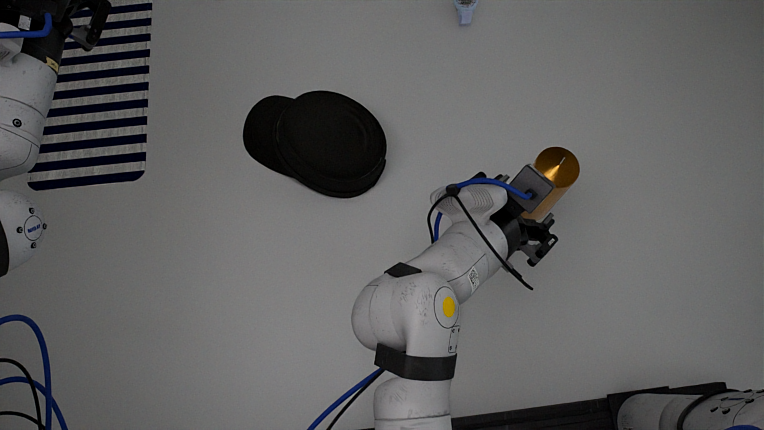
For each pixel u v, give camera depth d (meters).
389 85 1.061
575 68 1.073
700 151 1.022
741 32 1.099
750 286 0.948
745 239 0.973
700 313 0.934
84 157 1.014
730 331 0.925
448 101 1.051
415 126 1.036
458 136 1.030
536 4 1.116
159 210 0.987
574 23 1.103
